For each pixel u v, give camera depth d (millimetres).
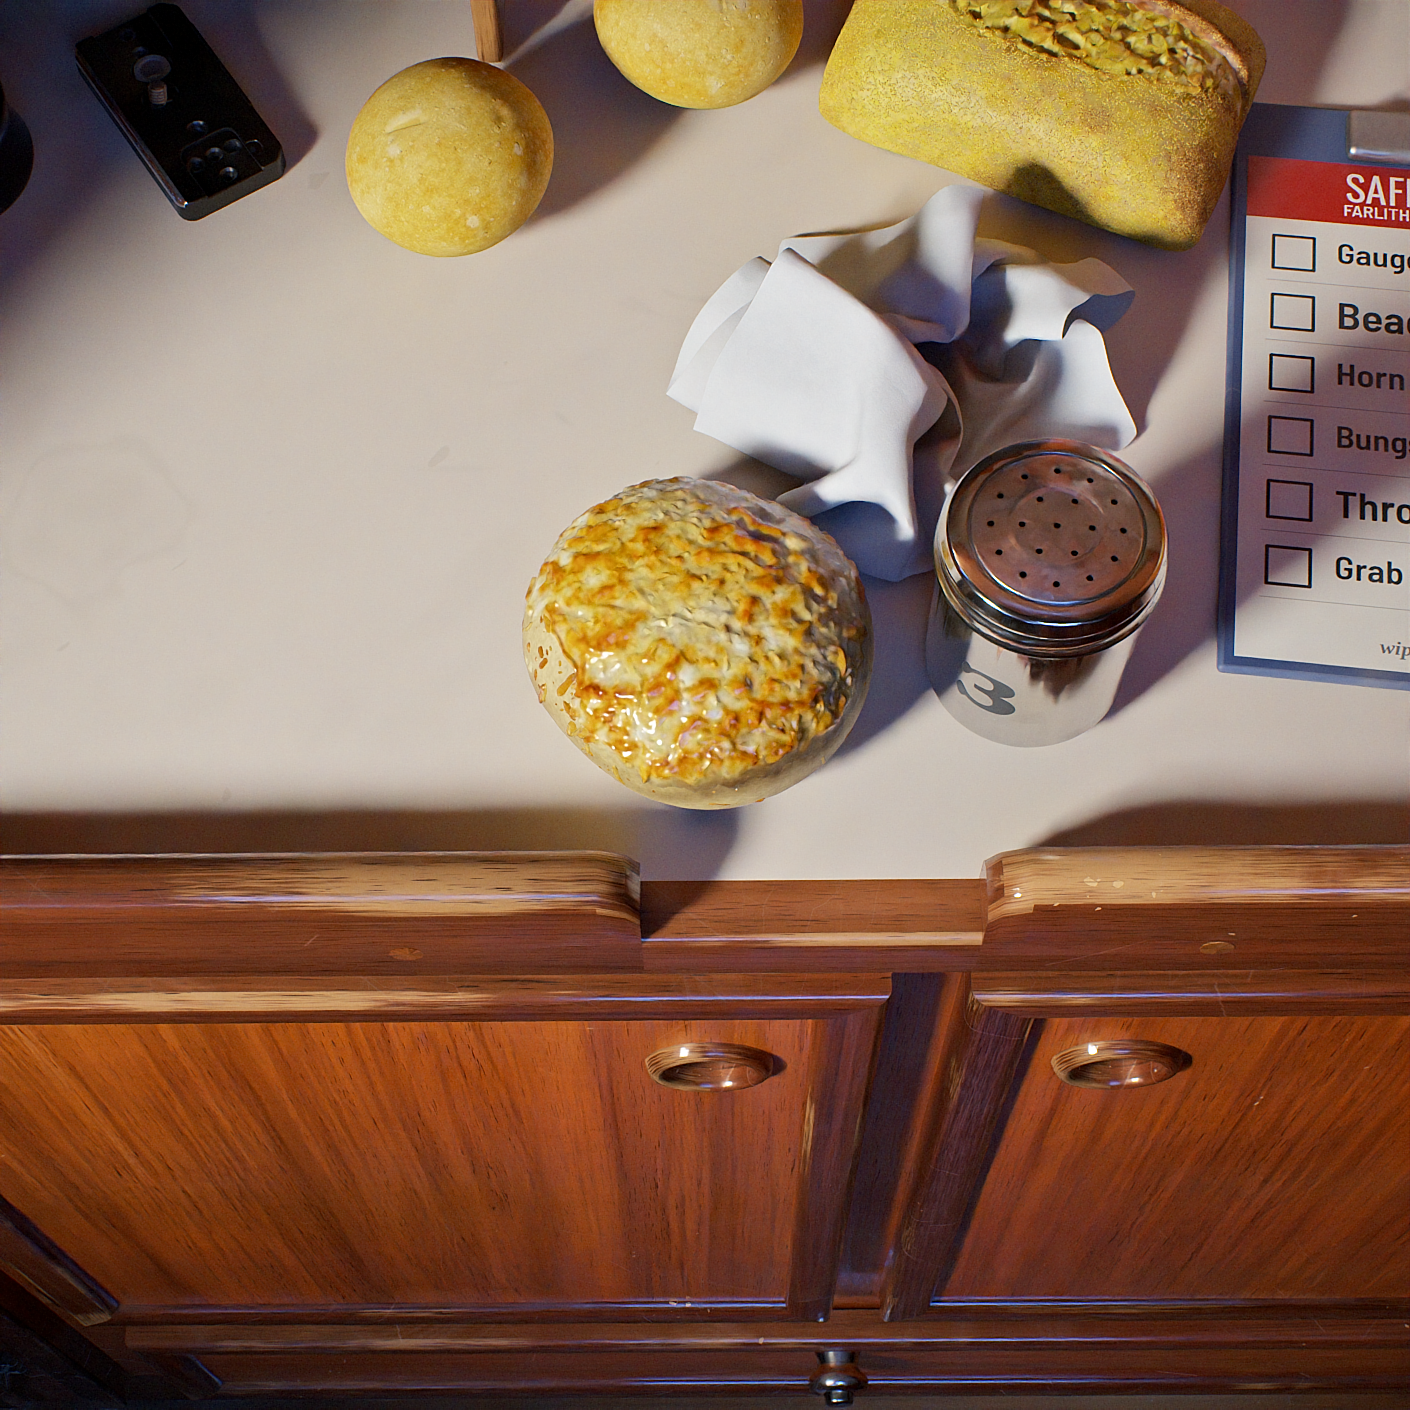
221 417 791
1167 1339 1269
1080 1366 1365
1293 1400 1526
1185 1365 1363
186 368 800
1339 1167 971
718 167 833
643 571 709
